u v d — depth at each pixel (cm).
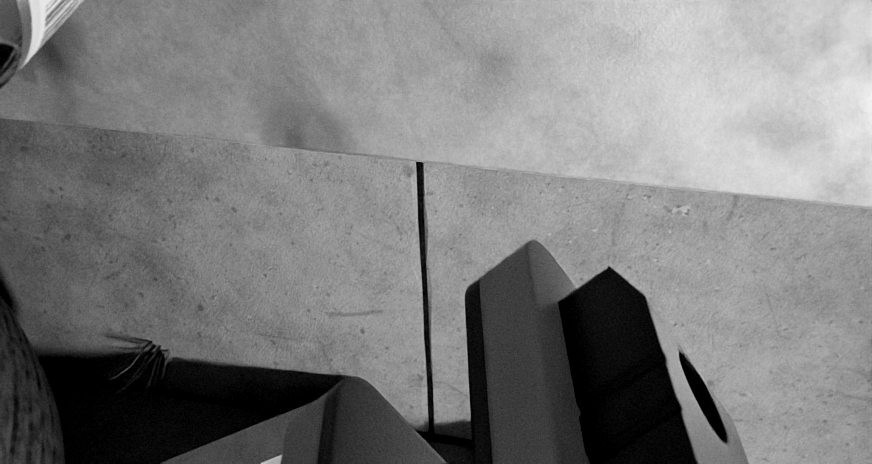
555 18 35.3
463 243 119.2
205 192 124.1
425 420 144.0
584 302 6.6
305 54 39.0
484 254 119.6
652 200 108.4
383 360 137.1
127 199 128.3
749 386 123.4
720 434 6.3
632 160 38.5
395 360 136.5
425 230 119.8
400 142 40.7
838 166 36.5
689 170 38.2
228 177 121.4
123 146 122.3
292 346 139.9
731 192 38.4
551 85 37.2
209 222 127.4
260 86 40.5
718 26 34.1
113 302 143.2
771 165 37.2
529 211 113.5
